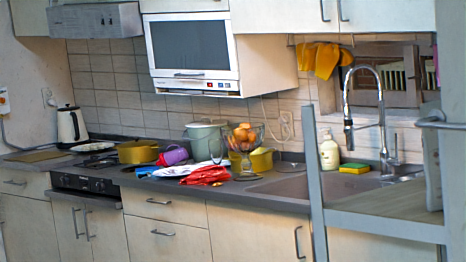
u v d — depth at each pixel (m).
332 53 5.096
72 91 6.862
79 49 6.703
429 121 1.946
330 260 4.717
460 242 2.030
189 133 5.779
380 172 5.137
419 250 4.338
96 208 5.930
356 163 5.229
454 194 2.013
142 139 6.436
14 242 6.671
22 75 6.682
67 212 6.151
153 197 5.530
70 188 6.100
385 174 5.040
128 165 6.078
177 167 5.651
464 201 2.000
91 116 6.786
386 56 5.130
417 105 5.070
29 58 6.689
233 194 5.022
